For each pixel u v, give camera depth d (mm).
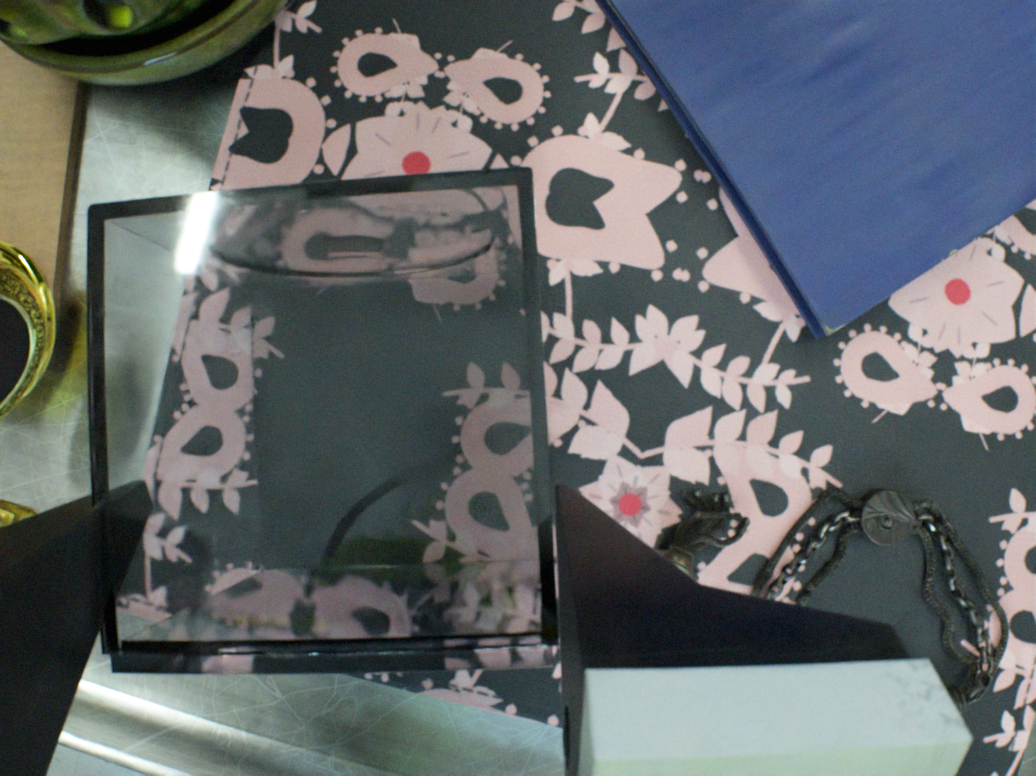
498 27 204
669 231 200
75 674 114
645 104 201
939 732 70
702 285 199
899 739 69
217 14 181
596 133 201
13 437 206
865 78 189
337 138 204
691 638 86
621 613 91
